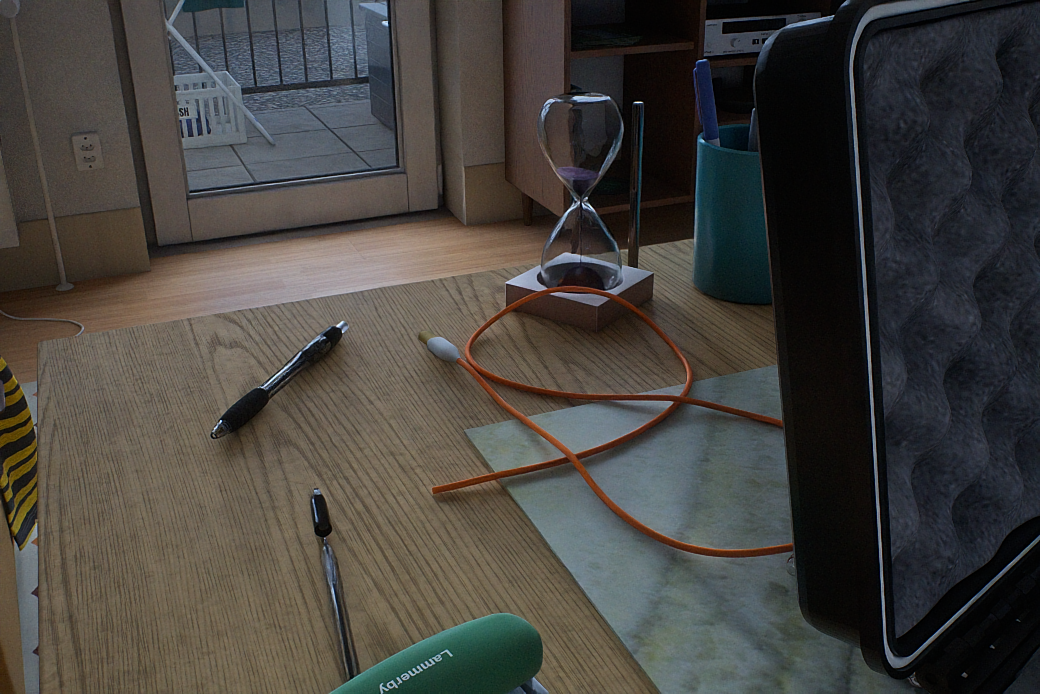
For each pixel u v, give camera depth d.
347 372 0.611
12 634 1.310
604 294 0.659
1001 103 0.292
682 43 2.759
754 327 0.662
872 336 0.244
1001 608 0.301
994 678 0.282
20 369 2.321
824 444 0.260
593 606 0.420
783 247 0.253
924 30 0.252
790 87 0.238
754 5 3.051
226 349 0.641
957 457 0.291
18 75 2.572
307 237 3.095
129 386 0.598
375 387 0.594
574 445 0.530
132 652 0.398
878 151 0.251
